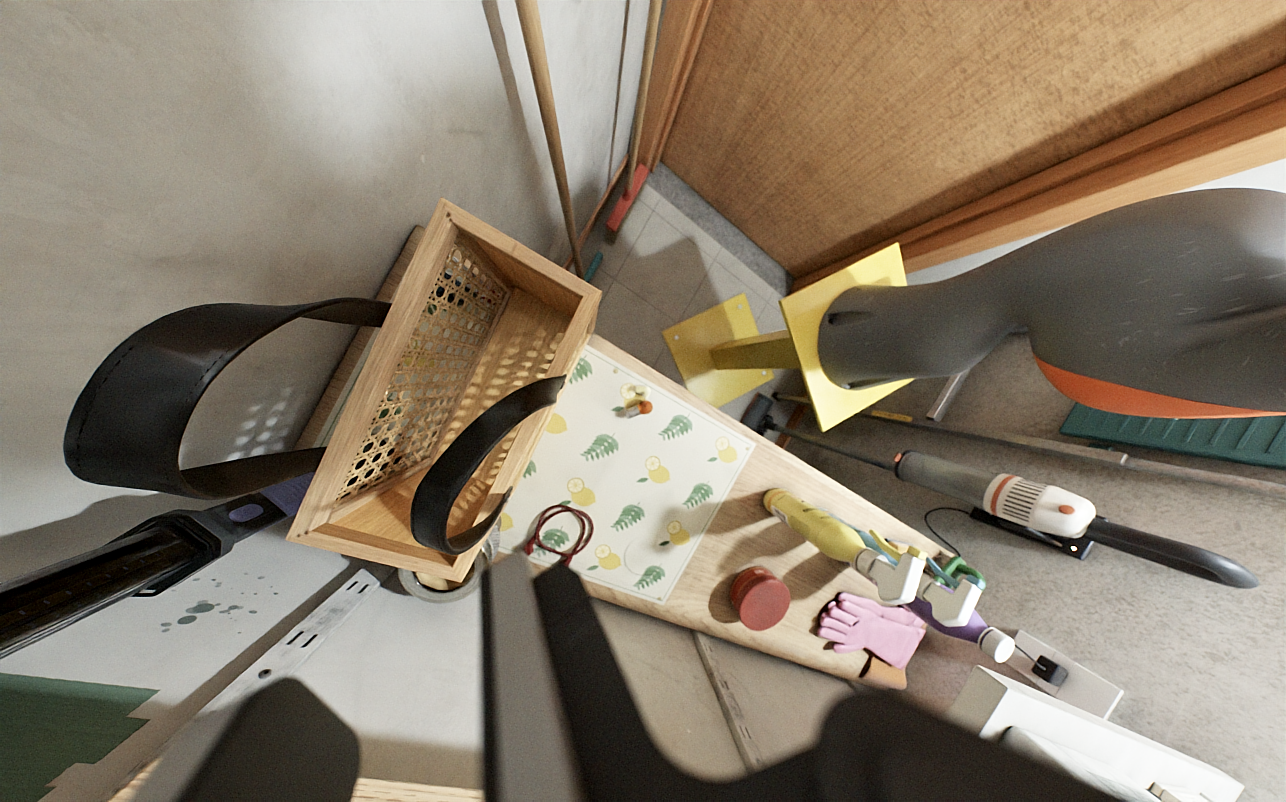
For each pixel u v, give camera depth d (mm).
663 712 381
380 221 313
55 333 165
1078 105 538
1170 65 460
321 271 283
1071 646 547
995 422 801
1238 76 441
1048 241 348
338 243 284
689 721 389
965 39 536
